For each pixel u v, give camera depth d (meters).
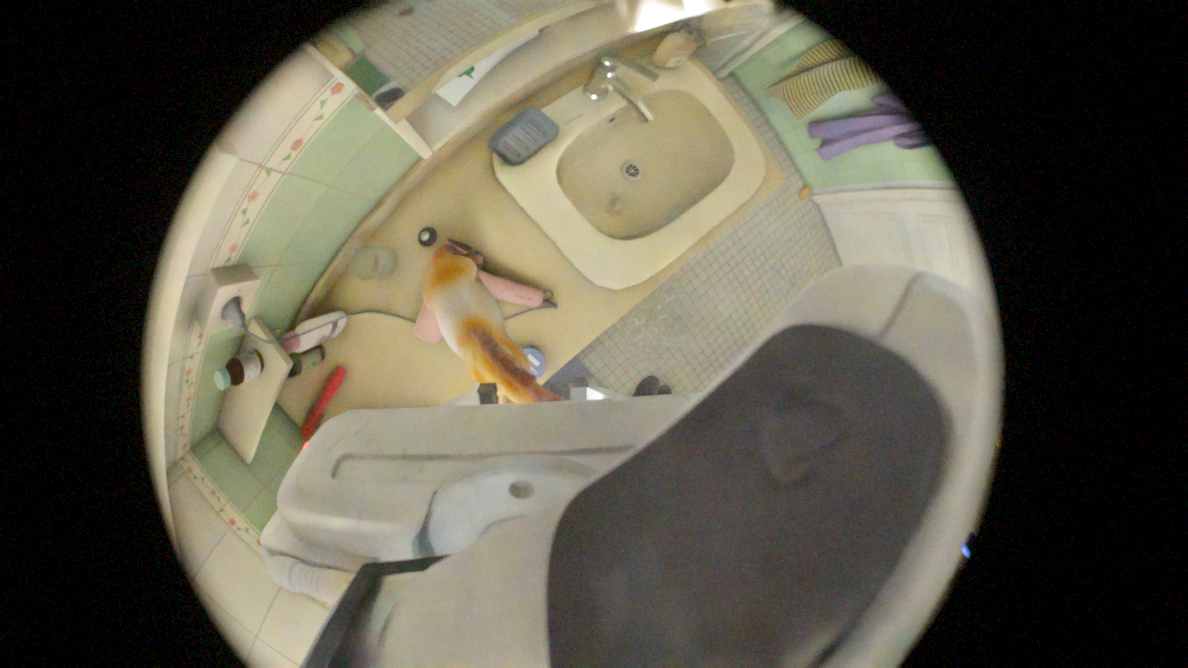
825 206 1.306
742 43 0.643
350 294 0.533
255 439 0.394
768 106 1.062
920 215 0.681
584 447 0.103
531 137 0.463
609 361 1.550
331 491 0.075
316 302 0.501
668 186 0.649
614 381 1.590
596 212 0.654
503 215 0.531
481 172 0.495
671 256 0.582
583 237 0.552
